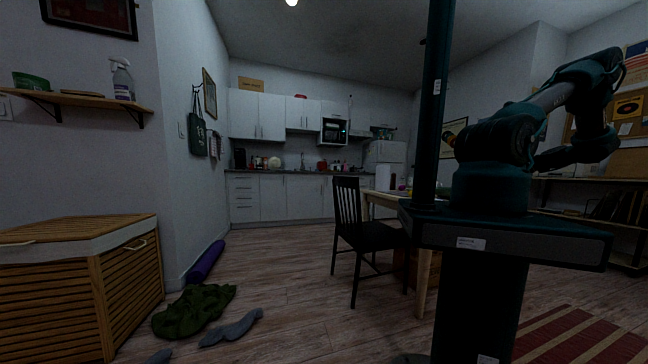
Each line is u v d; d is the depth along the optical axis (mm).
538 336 918
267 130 2625
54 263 671
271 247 1919
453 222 353
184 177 1294
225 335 856
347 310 1068
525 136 376
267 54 2575
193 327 885
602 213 1667
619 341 900
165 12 1096
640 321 1035
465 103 2657
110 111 986
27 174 924
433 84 377
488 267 390
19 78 792
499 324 394
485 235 338
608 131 546
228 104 2431
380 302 1140
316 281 1343
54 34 886
